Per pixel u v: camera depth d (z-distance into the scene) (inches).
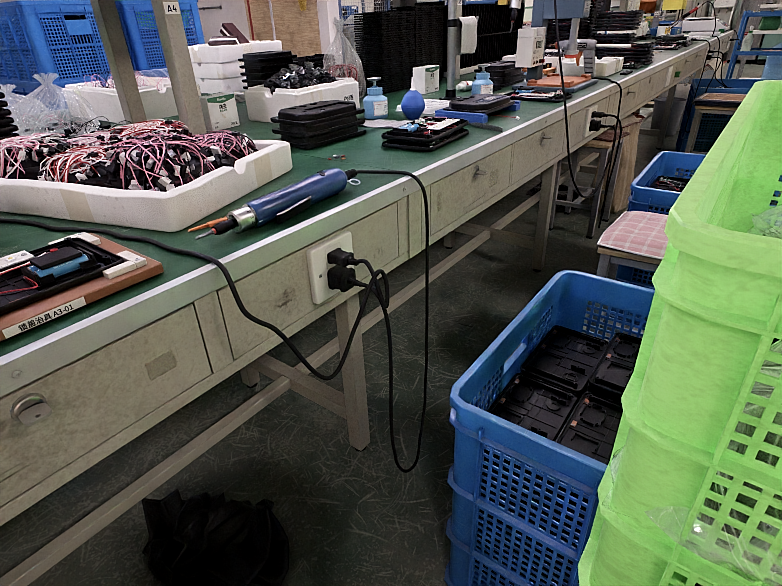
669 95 139.58
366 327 61.23
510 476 28.46
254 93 50.78
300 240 25.45
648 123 179.05
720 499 13.36
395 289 79.13
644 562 15.91
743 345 11.37
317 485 46.65
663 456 13.86
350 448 50.47
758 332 10.67
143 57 113.96
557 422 32.59
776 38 307.60
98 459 19.77
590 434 30.83
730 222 33.26
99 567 40.45
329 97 51.83
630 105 75.59
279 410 55.79
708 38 133.64
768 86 28.93
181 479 47.91
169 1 39.50
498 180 43.70
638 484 14.84
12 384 16.36
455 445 30.76
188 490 46.75
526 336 38.20
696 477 13.51
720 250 10.48
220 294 22.45
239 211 24.39
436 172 34.51
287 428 53.29
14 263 20.13
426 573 38.92
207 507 43.14
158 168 26.08
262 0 187.69
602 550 17.25
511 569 32.32
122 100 48.95
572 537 27.46
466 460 30.27
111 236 25.39
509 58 84.53
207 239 24.51
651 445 14.01
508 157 44.10
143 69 114.76
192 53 72.13
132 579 39.46
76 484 47.90
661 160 73.52
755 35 317.69
